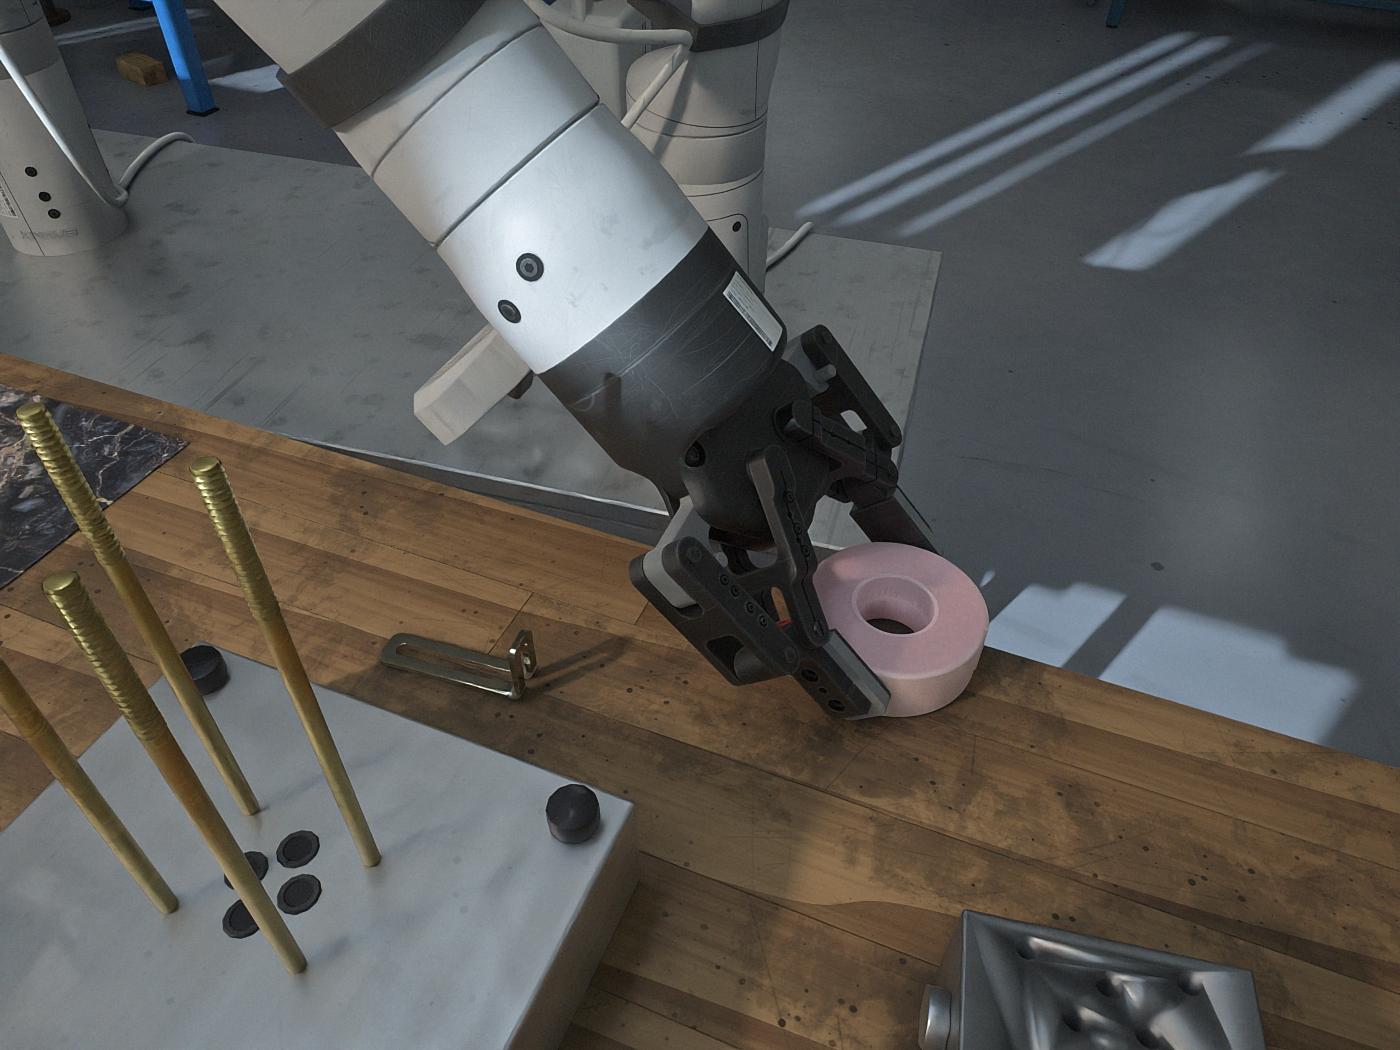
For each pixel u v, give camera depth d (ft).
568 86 0.931
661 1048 0.906
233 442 1.547
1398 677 4.870
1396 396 6.672
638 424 1.006
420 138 0.893
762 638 1.013
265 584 0.635
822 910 1.007
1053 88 10.977
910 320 2.570
